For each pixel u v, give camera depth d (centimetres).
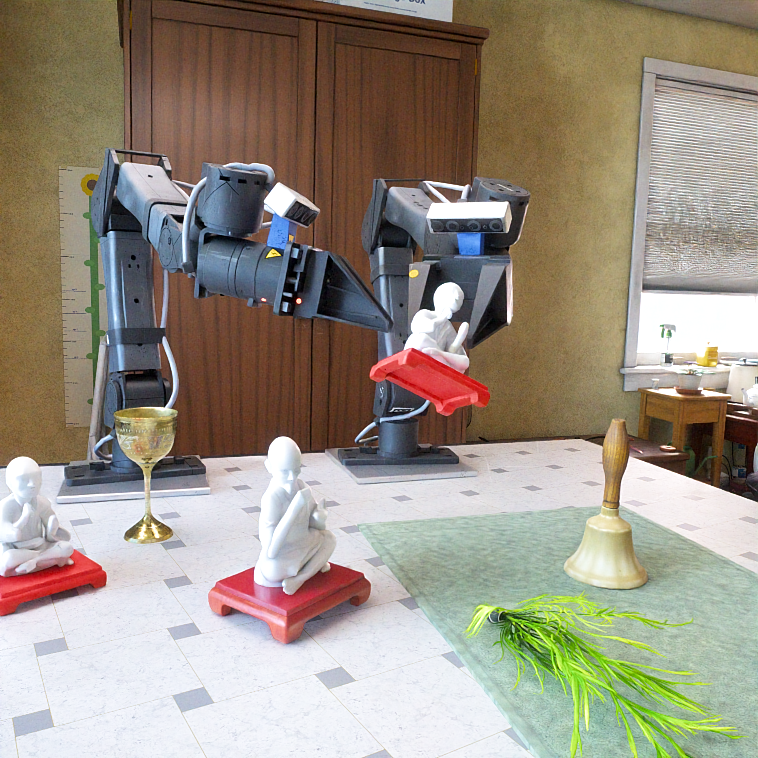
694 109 333.6
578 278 321.8
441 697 49.7
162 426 76.0
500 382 315.5
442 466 110.8
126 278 96.1
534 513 90.3
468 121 229.2
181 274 206.7
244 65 204.8
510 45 296.1
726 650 56.2
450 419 241.1
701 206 342.5
